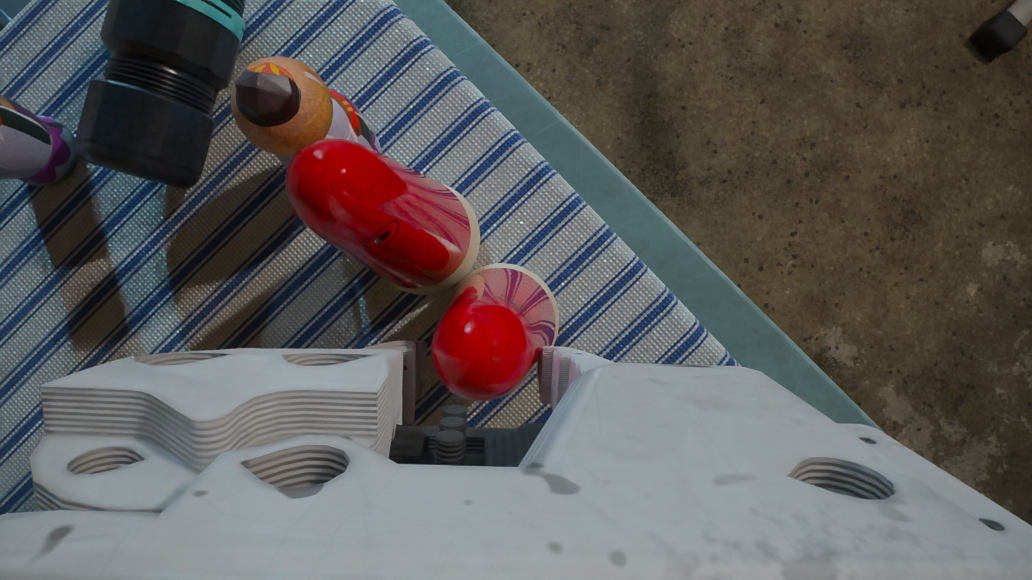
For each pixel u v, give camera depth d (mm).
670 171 1132
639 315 198
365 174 92
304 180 88
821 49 1126
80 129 168
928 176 1120
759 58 1129
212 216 201
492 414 199
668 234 297
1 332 203
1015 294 1115
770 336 296
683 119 1132
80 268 203
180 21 167
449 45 300
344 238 100
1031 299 1114
